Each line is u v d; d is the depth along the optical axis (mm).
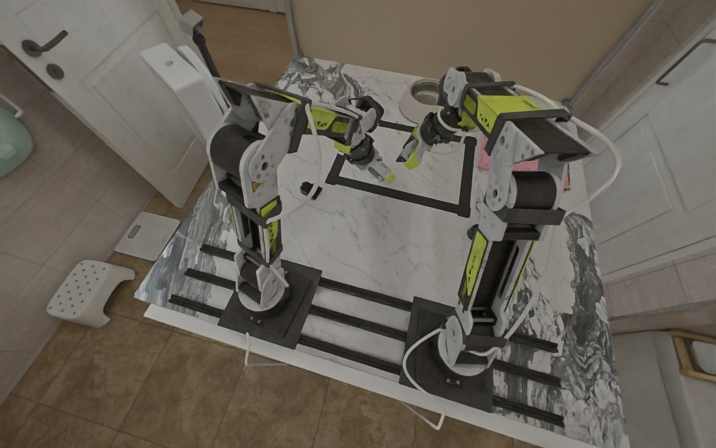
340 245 710
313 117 346
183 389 1326
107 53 1198
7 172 1097
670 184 908
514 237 332
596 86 1304
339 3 918
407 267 682
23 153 1128
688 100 906
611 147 292
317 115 352
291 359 583
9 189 1156
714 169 789
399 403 1307
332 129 406
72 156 1354
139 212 1793
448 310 607
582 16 777
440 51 960
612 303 1017
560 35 828
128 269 1572
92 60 1144
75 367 1367
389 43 984
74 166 1372
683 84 935
